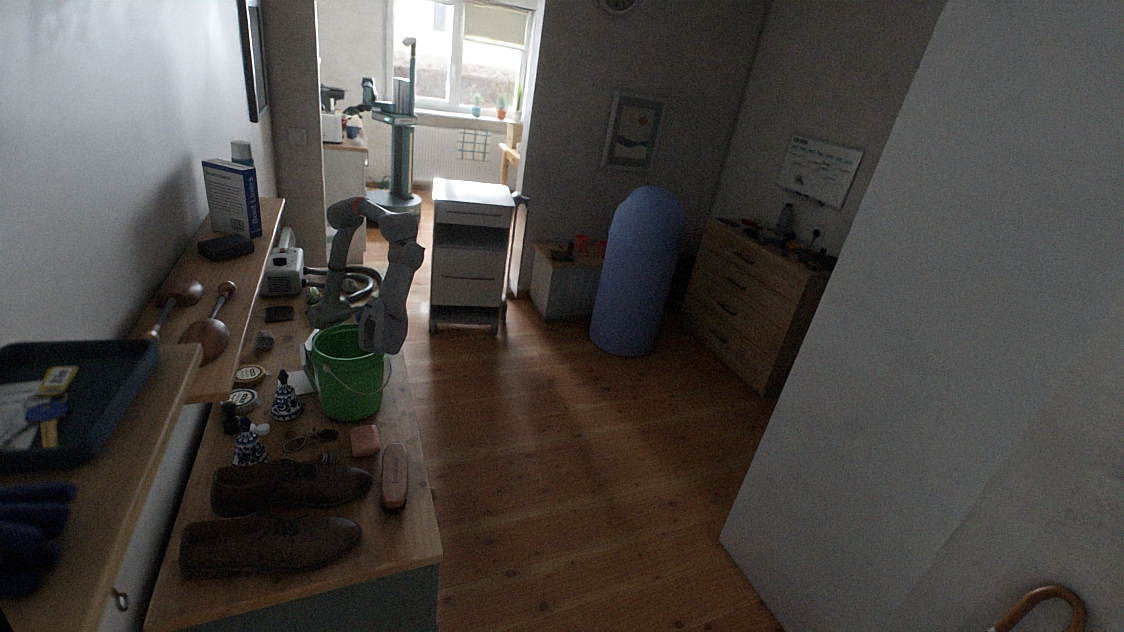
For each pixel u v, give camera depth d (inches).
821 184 120.82
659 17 123.51
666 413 107.36
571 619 64.22
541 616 63.92
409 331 119.17
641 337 124.02
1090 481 35.42
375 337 43.60
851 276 57.13
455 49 209.54
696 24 128.24
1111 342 34.22
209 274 40.90
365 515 40.40
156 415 17.43
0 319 20.19
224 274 41.31
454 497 78.32
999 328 44.16
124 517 13.93
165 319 34.39
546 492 82.39
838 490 59.53
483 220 109.07
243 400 48.30
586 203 139.76
